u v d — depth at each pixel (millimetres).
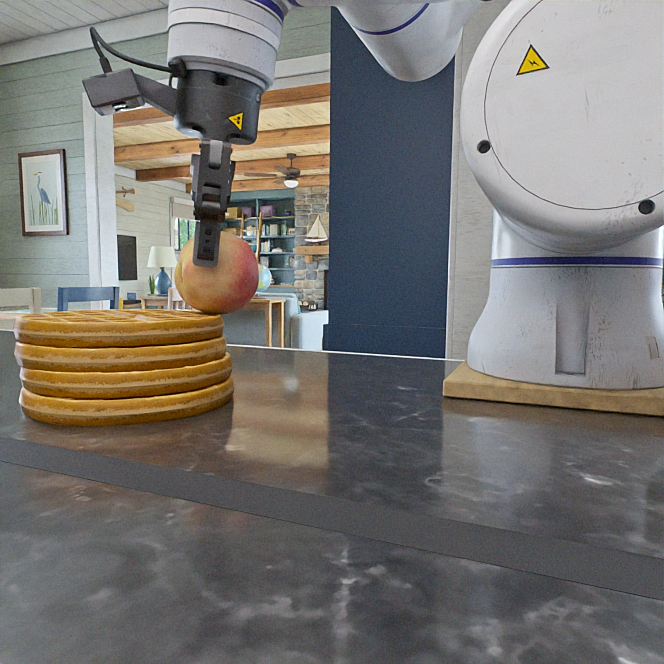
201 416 411
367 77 1586
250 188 9183
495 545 215
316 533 224
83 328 391
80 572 193
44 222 3917
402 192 1579
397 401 467
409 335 1613
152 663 148
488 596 181
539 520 238
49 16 3481
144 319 455
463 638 160
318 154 7286
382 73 1568
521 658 151
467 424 395
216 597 179
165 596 179
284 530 227
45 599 177
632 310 457
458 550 211
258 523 233
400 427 386
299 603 176
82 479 281
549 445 347
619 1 274
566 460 318
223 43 423
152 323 407
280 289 10191
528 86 294
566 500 260
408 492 268
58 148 3823
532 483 282
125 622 165
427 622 167
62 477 284
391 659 150
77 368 388
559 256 465
